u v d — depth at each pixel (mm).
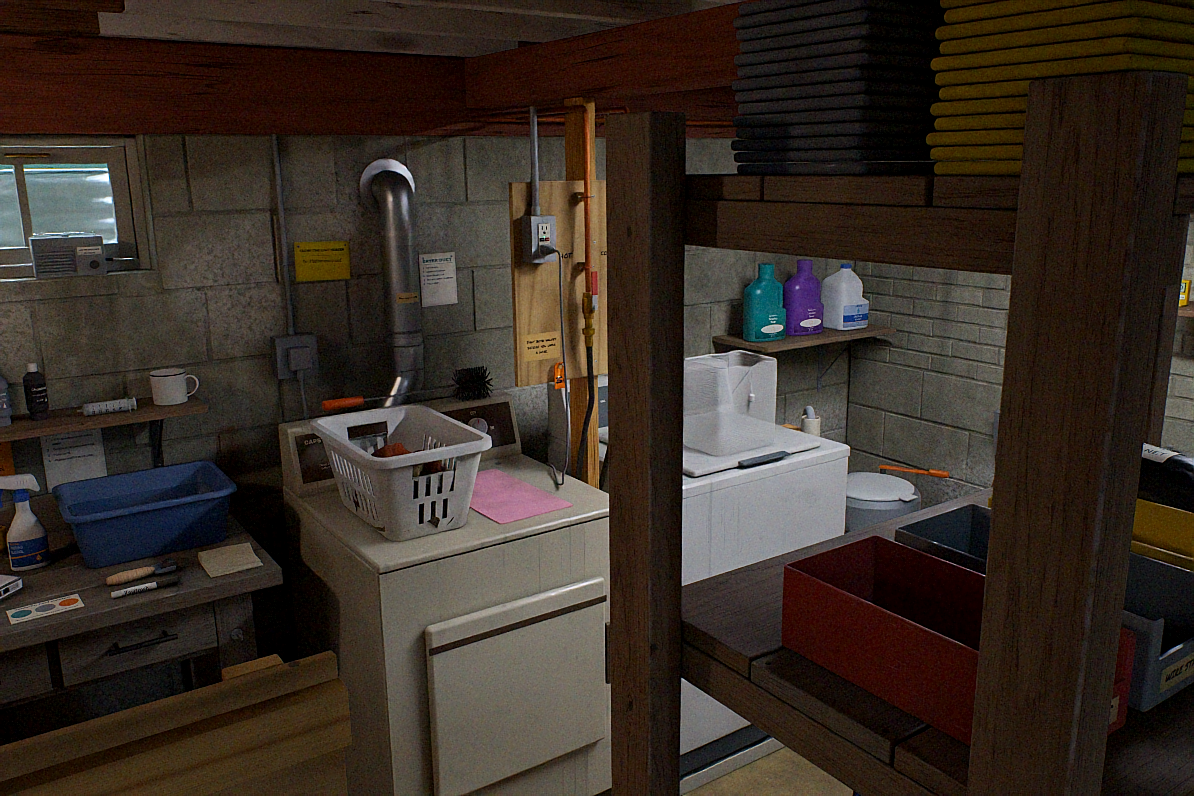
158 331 2584
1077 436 511
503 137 3057
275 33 2527
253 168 2645
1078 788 551
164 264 2563
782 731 798
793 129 745
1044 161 505
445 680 2241
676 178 792
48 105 2348
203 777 714
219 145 2585
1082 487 513
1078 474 514
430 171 2933
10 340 2395
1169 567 821
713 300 3669
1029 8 578
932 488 3904
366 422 2554
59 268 2450
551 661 2407
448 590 2235
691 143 3473
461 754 2305
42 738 669
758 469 2758
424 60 2857
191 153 2549
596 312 2618
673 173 790
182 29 2403
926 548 883
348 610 2331
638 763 917
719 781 2845
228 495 2386
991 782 588
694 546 2668
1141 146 465
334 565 2372
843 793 2784
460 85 2935
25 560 2245
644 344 815
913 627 723
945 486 3851
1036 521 538
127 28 2336
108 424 2371
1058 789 550
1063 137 495
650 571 858
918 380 3887
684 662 898
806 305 3663
